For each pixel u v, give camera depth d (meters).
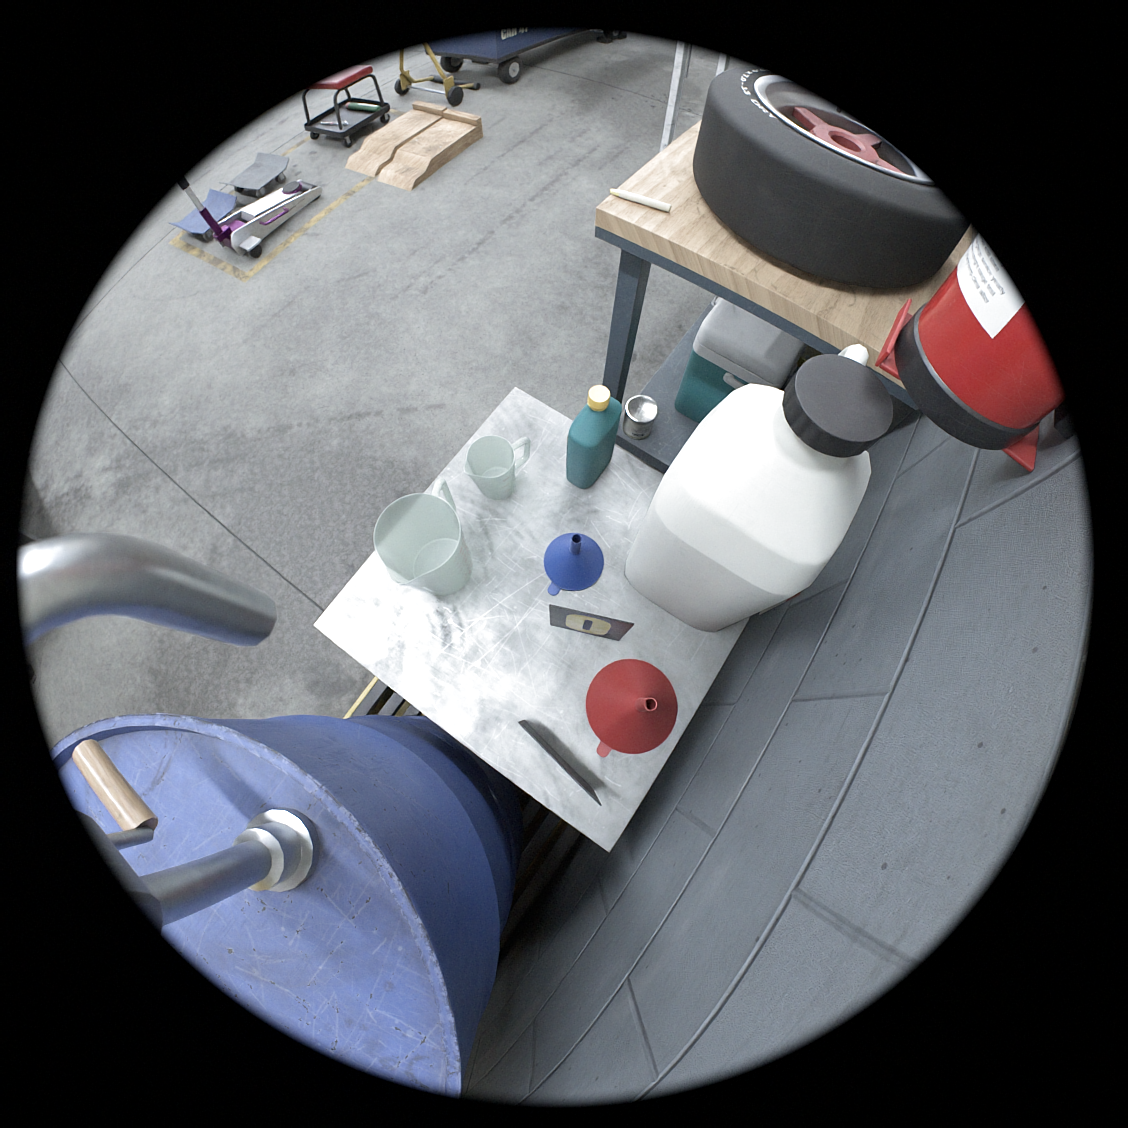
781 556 0.503
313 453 1.636
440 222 2.003
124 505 1.580
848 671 0.509
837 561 0.748
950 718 0.316
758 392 0.529
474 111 2.323
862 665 0.487
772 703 0.655
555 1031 0.554
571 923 0.825
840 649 0.559
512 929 1.093
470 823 0.638
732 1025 0.302
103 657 1.409
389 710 1.253
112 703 1.363
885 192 0.541
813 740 0.489
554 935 0.865
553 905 1.025
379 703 1.370
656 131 2.256
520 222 1.998
